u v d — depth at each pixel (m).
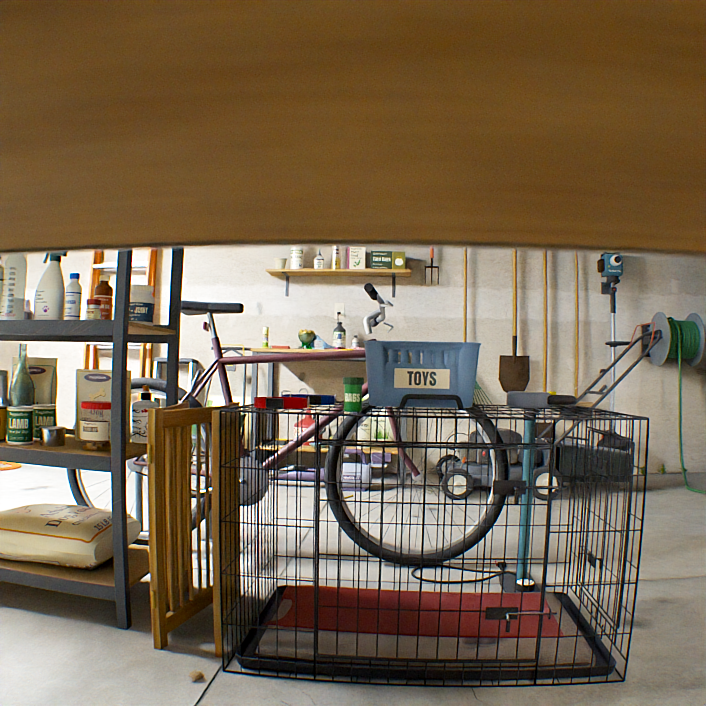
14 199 0.192
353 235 0.255
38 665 1.161
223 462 1.455
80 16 0.087
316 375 4.282
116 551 1.429
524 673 1.207
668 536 2.369
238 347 4.213
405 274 4.160
